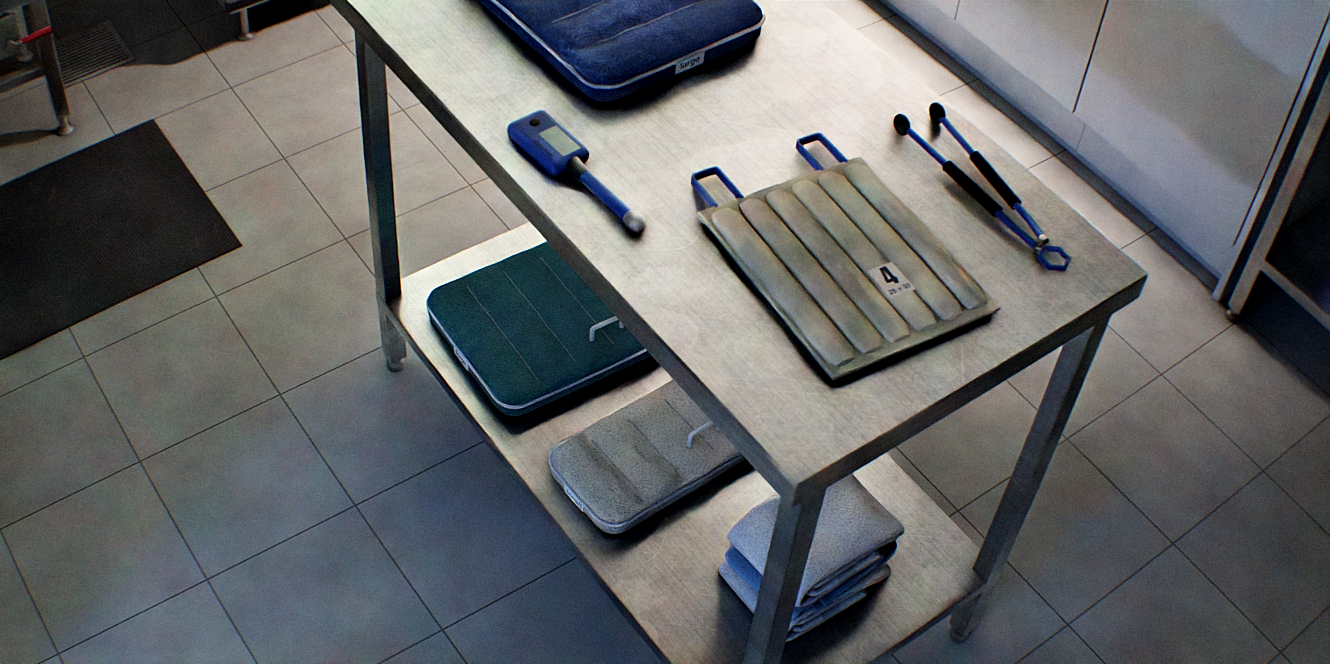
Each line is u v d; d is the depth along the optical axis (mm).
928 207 1896
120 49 3407
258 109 3284
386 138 2382
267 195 3098
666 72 2013
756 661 1947
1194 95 2898
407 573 2508
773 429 1638
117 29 3466
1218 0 2735
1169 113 2980
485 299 2601
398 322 2621
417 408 2747
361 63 2261
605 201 1841
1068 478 2738
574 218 1837
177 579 2458
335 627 2425
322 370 2791
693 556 2334
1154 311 3050
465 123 1943
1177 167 3025
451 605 2473
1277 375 2953
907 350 1729
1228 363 2965
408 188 3137
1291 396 2916
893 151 1965
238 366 2783
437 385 2787
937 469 2734
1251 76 2746
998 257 1844
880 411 1665
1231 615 2547
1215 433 2835
